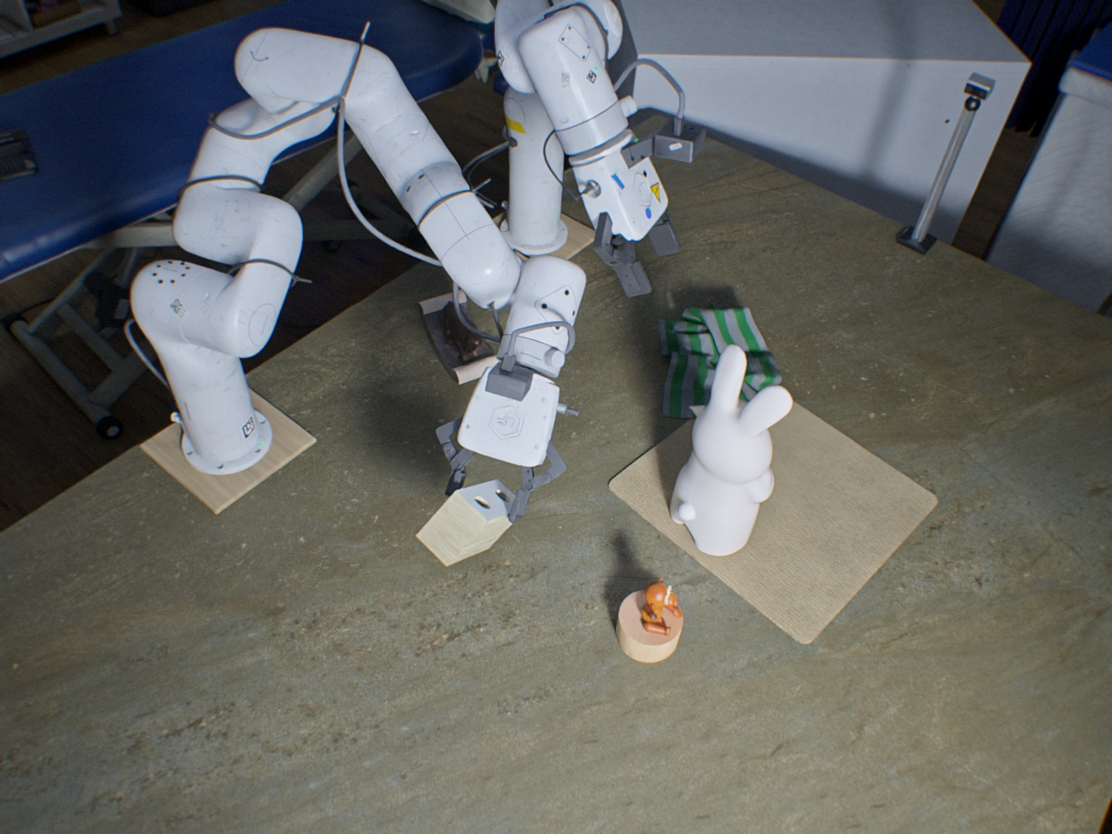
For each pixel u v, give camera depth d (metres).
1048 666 1.157
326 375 1.430
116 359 2.442
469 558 1.217
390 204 3.181
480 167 3.373
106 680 1.068
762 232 1.762
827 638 1.167
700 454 1.132
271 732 1.039
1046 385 1.517
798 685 1.120
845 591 1.212
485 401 1.035
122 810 0.970
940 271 1.714
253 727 1.042
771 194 1.854
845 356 1.534
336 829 0.972
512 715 1.072
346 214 3.126
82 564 1.172
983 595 1.225
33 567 1.165
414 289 1.584
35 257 1.914
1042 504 1.340
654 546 1.248
